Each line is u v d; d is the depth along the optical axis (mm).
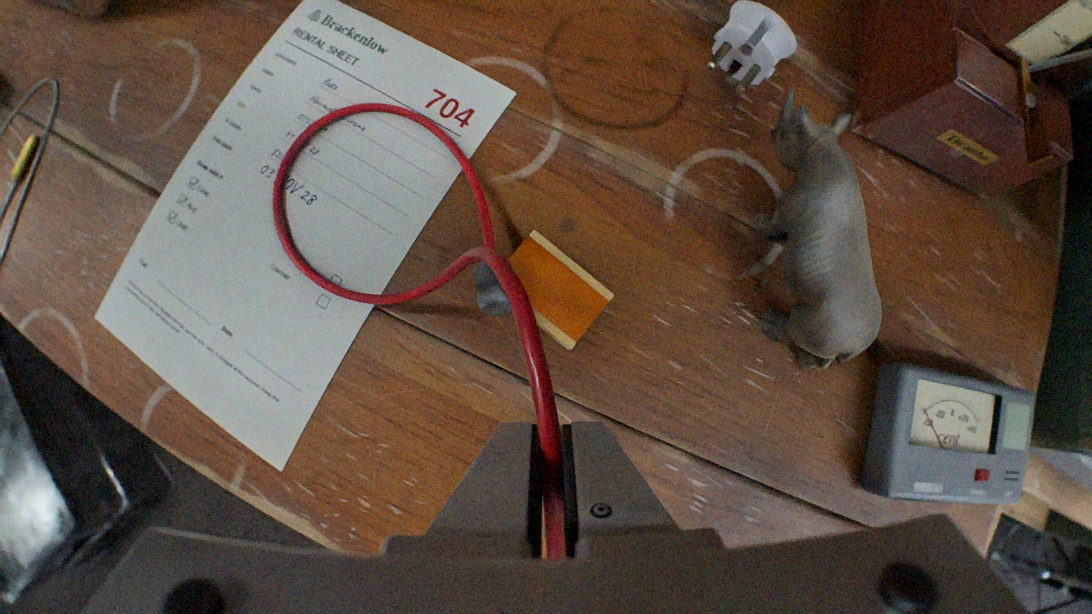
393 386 205
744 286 227
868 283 171
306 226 205
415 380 206
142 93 199
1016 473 213
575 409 214
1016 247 254
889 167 245
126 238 193
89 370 185
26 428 609
